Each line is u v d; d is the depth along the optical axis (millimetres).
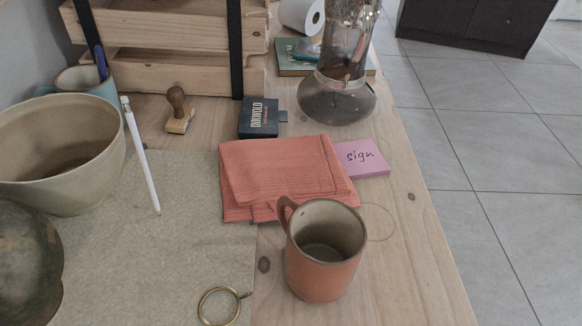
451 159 1716
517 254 1353
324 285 372
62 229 455
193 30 597
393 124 666
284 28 932
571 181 1662
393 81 2198
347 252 432
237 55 623
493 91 2192
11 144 465
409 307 416
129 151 564
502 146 1813
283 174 516
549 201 1561
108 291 400
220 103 677
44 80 604
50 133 501
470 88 2200
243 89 673
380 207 521
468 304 423
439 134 1849
